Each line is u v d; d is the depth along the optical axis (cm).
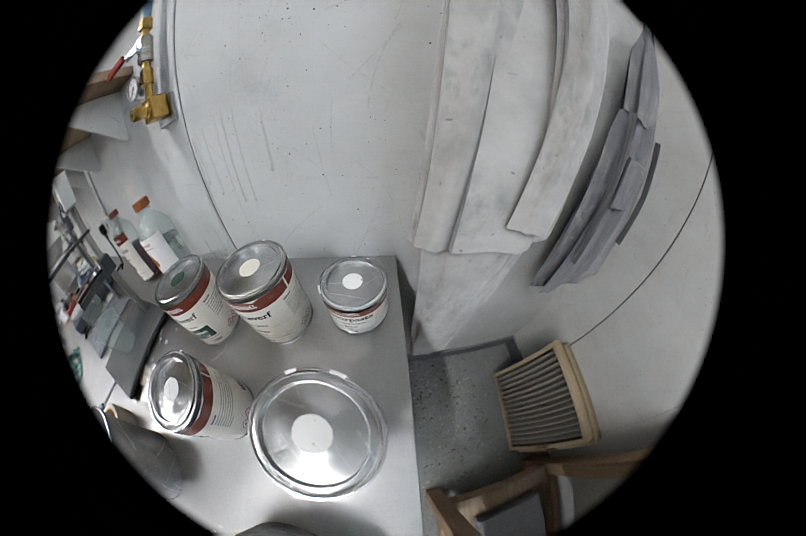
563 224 39.6
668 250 15.2
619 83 12.2
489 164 19.5
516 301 64.6
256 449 6.5
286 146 26.3
